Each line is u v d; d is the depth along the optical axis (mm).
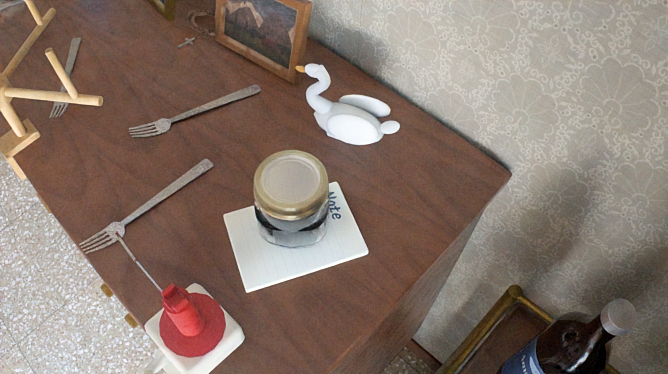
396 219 618
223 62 768
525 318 728
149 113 711
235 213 611
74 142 682
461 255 901
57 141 683
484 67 597
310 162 547
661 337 630
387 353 1006
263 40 734
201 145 678
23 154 670
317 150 675
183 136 687
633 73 452
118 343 1378
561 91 534
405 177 652
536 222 699
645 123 474
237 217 608
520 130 617
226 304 556
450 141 686
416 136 690
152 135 682
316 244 589
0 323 1392
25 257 1519
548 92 549
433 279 797
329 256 581
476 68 608
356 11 701
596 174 566
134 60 773
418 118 708
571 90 523
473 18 562
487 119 649
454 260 860
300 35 678
